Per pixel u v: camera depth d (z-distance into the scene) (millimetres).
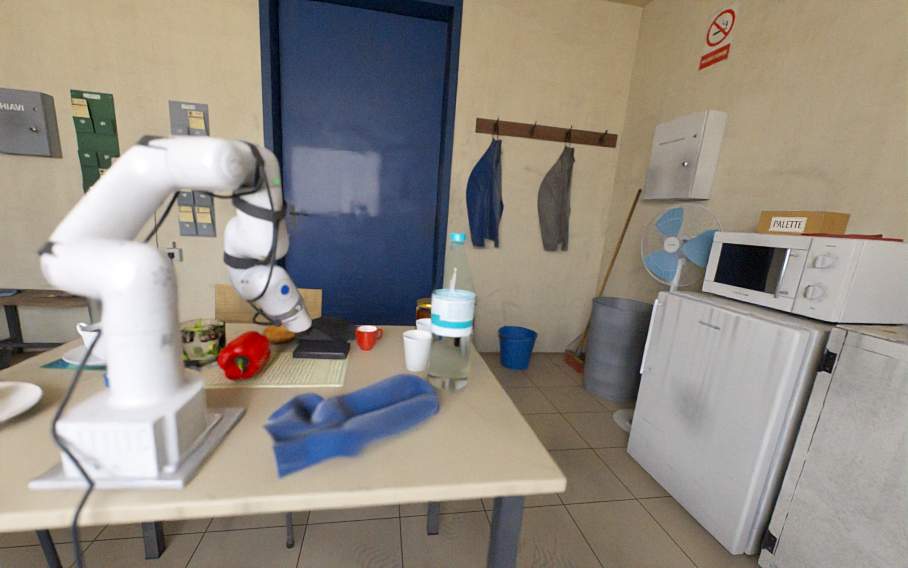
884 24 1337
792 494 1067
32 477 442
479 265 2835
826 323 1135
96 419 427
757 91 1785
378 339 948
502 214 2773
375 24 2503
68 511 400
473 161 2649
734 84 1904
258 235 631
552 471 516
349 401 591
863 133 1386
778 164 1680
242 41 2256
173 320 477
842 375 965
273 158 622
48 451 488
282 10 2398
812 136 1551
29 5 2054
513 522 555
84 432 421
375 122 2643
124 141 2273
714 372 1287
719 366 1269
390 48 2551
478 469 510
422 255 2920
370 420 529
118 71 2189
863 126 1387
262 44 2259
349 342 965
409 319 3023
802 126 1589
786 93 1656
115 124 2241
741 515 1178
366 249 2837
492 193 2541
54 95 2164
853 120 1417
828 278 1100
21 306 2386
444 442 566
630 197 2673
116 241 451
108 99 2207
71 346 822
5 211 2254
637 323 2173
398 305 2981
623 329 2199
